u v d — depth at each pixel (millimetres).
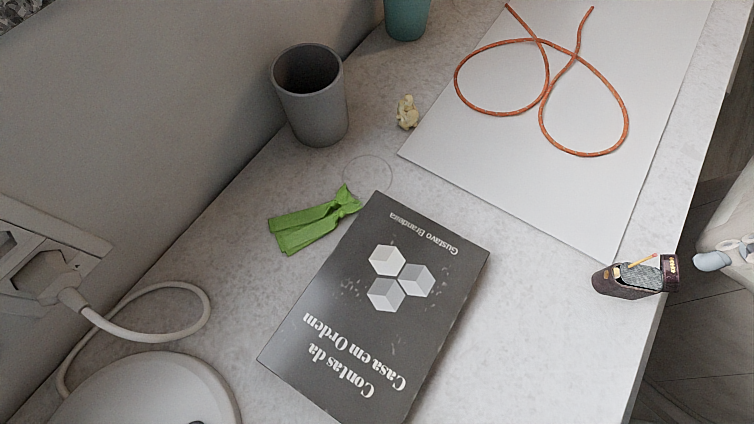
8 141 216
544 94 445
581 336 327
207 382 300
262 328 334
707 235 422
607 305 338
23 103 213
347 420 286
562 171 397
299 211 379
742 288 497
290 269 358
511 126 424
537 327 331
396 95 452
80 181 266
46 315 298
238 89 355
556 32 491
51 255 262
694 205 596
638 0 517
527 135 419
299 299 327
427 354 306
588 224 370
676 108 437
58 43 213
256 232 375
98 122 256
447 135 420
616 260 357
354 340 311
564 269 354
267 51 363
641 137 415
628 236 367
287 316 321
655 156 408
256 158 415
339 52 477
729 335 556
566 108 435
